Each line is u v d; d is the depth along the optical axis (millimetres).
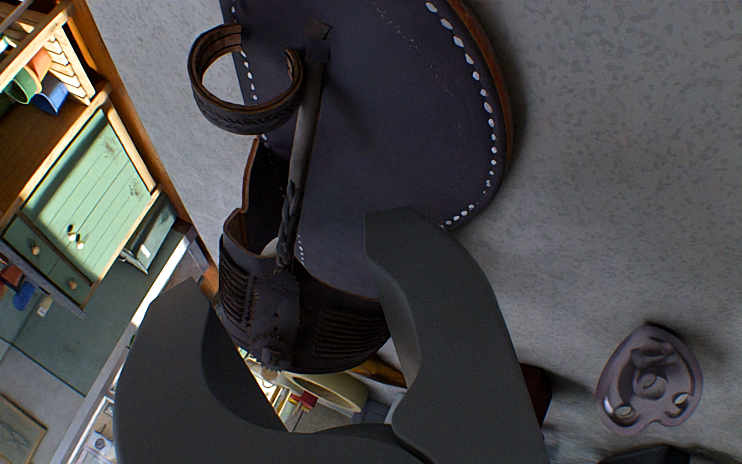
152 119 279
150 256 3014
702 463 340
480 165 182
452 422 87
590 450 448
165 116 269
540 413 342
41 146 2022
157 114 271
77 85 1991
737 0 102
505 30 141
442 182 200
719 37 111
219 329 135
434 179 200
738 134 130
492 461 79
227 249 215
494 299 108
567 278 231
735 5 103
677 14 113
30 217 1981
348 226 259
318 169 230
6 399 2644
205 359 117
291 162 189
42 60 1833
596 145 161
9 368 2749
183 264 3319
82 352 2824
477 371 94
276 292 208
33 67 1796
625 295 221
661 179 159
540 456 78
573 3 125
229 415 98
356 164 215
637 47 126
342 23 154
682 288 199
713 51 115
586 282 227
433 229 138
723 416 277
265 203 254
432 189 206
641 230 183
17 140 2038
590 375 308
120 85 2158
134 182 2607
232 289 220
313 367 230
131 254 2804
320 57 169
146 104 267
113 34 225
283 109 168
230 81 218
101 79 2173
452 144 179
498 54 150
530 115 164
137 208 2715
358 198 236
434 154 188
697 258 180
